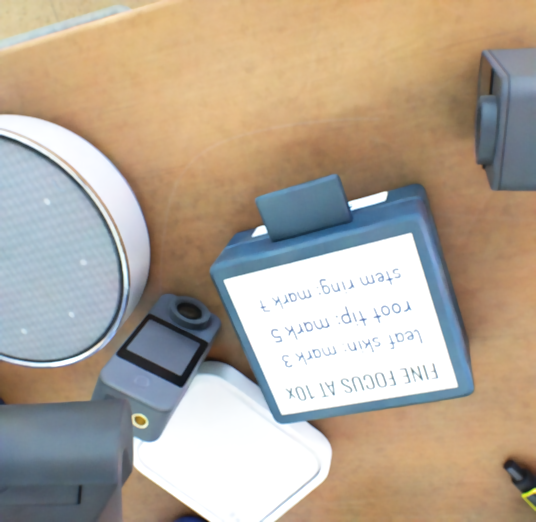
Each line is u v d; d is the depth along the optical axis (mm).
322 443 312
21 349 297
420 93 238
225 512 343
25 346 295
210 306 303
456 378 245
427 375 247
